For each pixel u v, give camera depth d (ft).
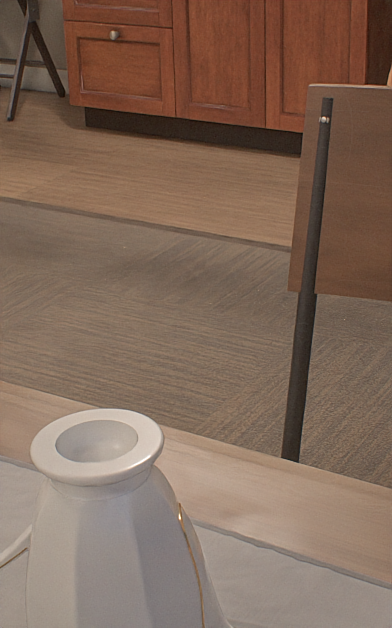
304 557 1.865
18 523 1.984
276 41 11.759
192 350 8.107
